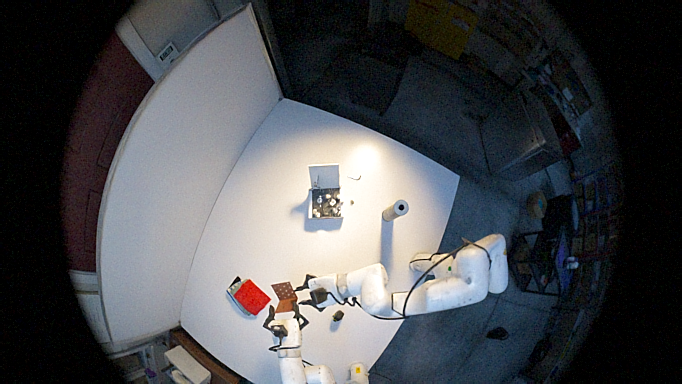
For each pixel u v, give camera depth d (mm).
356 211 983
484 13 1186
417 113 1958
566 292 1101
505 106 1327
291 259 927
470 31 1538
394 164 1042
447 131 1913
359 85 1633
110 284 219
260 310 838
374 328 840
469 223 1674
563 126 1409
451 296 334
